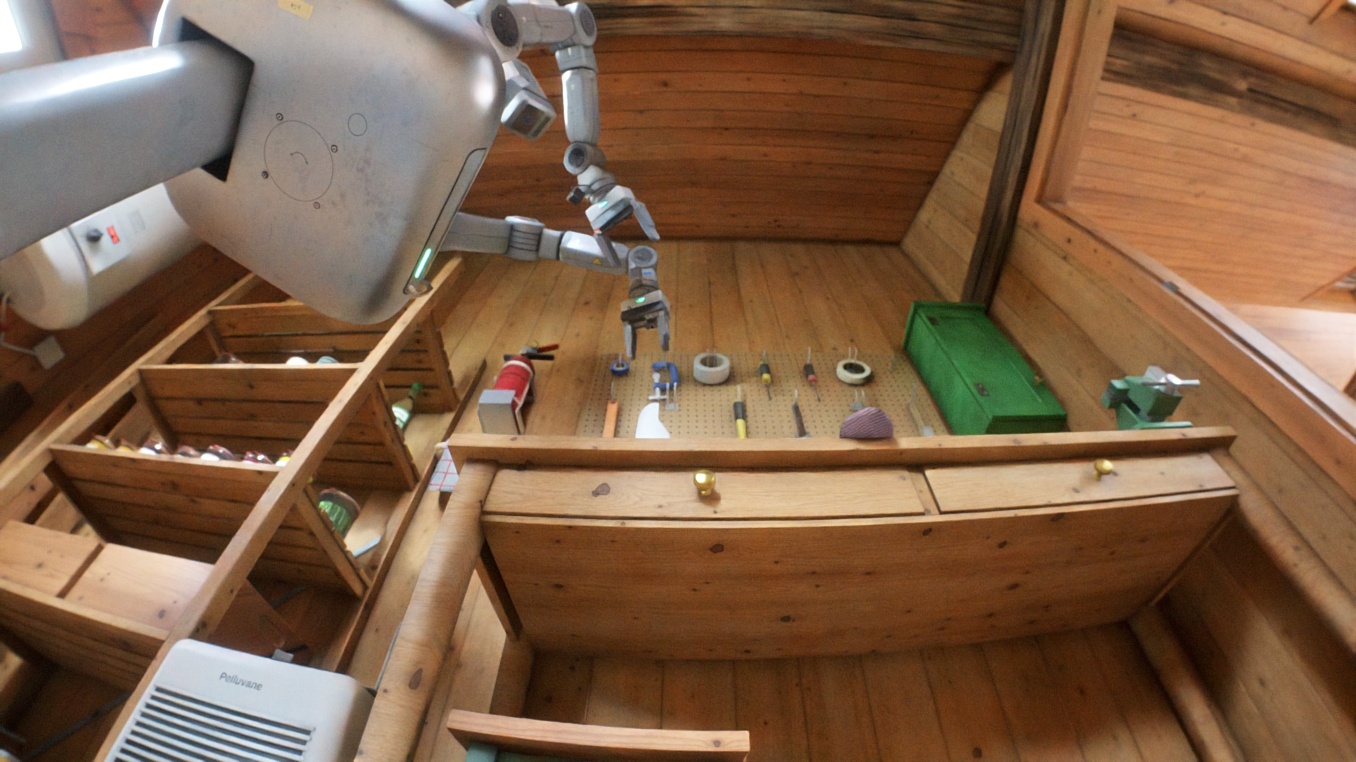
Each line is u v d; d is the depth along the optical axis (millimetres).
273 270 666
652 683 972
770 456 802
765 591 822
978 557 775
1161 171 2027
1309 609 625
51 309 997
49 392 1186
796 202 2523
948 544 752
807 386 1720
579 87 1003
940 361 1644
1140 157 1974
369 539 1243
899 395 1673
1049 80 1388
